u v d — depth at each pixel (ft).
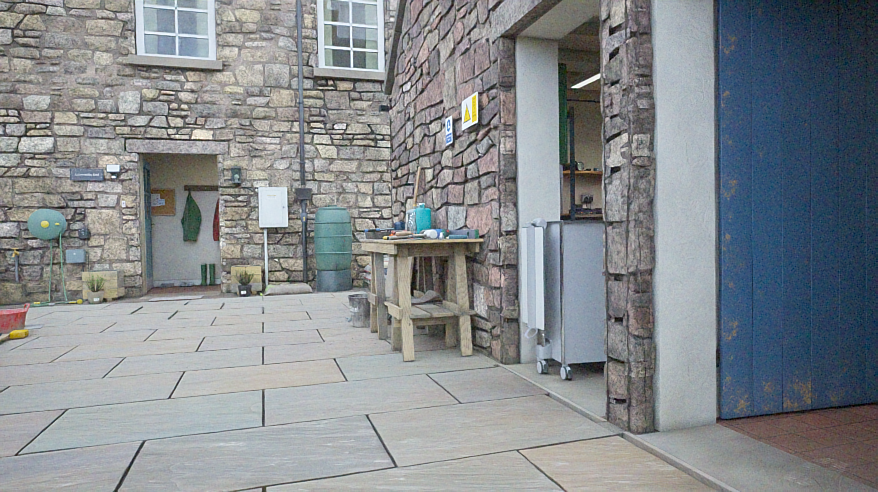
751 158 7.795
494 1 11.359
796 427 7.504
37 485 6.172
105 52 25.202
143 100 25.727
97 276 23.918
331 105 28.214
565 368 10.029
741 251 7.778
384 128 29.005
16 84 24.198
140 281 25.726
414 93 17.332
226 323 17.443
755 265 7.837
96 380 10.721
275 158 27.446
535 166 11.431
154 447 7.228
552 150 11.542
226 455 6.927
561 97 12.136
